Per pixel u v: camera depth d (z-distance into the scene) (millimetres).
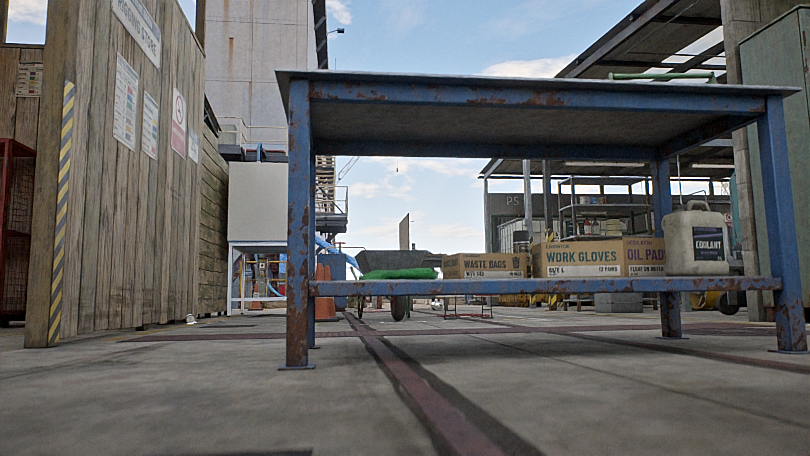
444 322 4351
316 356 1937
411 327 3724
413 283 1673
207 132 6069
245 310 10673
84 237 2830
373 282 1660
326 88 1714
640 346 2114
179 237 4590
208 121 6303
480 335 2856
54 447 770
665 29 5676
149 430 863
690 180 11963
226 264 7174
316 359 1840
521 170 11157
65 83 2623
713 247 1972
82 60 2804
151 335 3272
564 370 1480
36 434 848
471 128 2240
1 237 4421
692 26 5607
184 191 4743
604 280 1752
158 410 1020
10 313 4541
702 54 6149
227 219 7236
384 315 6340
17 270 4982
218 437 813
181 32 4639
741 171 3914
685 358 1711
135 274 3564
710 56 5885
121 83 3313
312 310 2260
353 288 1649
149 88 3830
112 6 3173
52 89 2605
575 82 1772
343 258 8498
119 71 3281
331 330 3510
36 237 2516
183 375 1494
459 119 2124
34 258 2504
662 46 6130
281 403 1071
